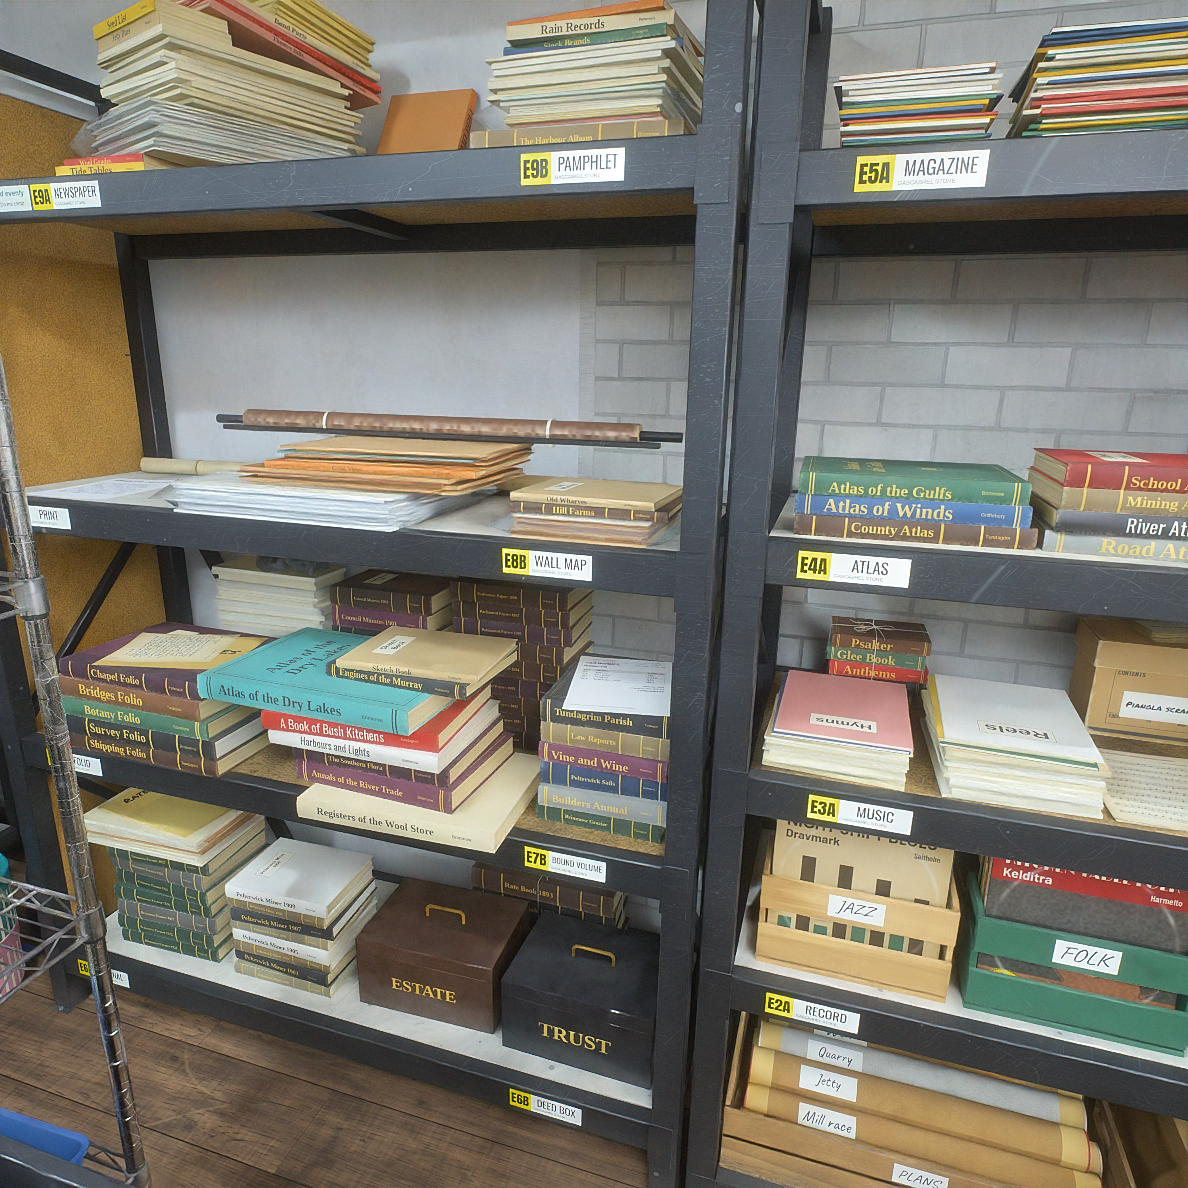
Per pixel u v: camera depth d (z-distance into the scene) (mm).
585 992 1811
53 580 2100
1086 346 1634
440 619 2069
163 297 2273
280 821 2584
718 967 1547
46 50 2182
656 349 1896
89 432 2156
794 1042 1868
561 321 1947
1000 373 1693
